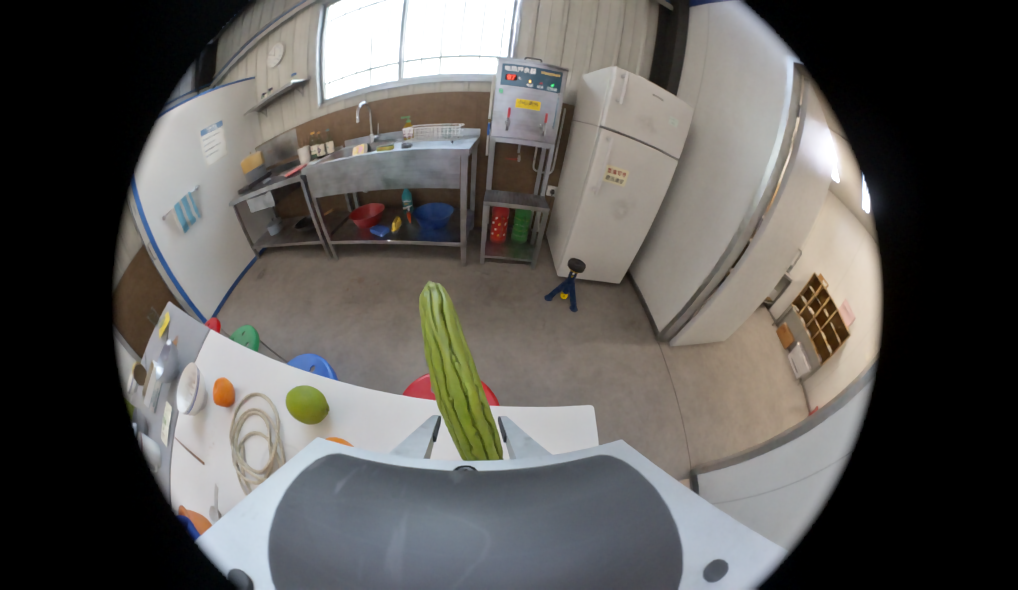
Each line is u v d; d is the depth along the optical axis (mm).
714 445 757
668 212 1201
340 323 1176
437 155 1006
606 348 1247
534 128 1100
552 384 1077
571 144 1266
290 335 1047
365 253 1644
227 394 169
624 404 1006
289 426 209
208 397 154
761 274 713
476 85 1161
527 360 1161
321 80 860
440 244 1478
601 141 866
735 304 932
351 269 1504
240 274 1276
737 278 757
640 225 1208
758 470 270
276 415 207
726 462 480
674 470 715
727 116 452
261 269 1414
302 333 1077
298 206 1672
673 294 1186
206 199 594
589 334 1309
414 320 1261
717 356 1233
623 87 590
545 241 1959
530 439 119
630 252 1374
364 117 1165
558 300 1478
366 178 1071
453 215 1738
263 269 1417
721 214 735
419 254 1675
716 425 848
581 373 1128
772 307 1764
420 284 1459
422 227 1556
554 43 843
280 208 1636
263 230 1538
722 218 732
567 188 1390
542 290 1527
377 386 967
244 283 1263
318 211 1208
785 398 816
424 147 1024
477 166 1576
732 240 679
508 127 1043
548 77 835
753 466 310
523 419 285
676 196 1093
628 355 1221
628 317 1435
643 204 1096
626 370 1149
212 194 652
